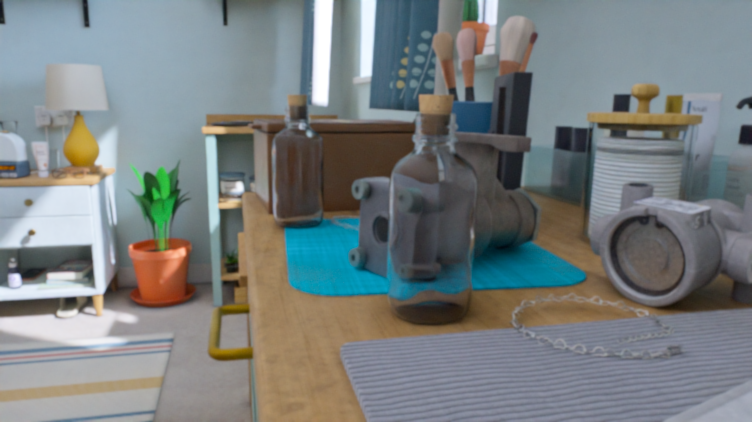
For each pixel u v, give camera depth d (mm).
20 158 2133
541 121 931
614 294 298
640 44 698
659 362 211
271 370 209
